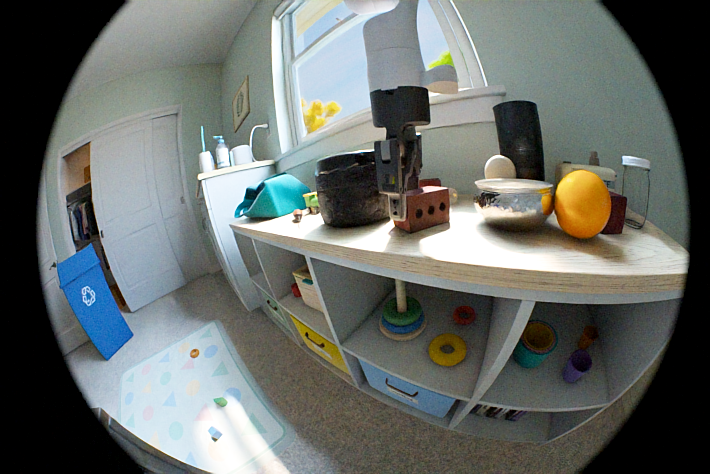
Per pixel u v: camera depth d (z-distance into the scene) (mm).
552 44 127
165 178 1198
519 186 219
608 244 79
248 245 801
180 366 472
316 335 519
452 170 462
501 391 181
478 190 207
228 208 795
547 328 208
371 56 152
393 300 443
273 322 901
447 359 279
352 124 565
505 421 210
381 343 381
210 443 170
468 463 152
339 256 254
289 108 902
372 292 487
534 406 116
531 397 136
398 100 167
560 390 107
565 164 174
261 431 302
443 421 294
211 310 1015
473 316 366
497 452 144
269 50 732
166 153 1153
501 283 130
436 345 319
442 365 279
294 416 393
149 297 996
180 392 326
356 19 491
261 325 891
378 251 208
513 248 147
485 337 315
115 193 660
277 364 631
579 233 104
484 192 191
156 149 1036
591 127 162
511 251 143
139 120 725
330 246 259
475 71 361
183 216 1427
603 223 76
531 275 110
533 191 141
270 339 785
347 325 411
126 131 621
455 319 383
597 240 96
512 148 247
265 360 647
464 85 408
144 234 1011
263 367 606
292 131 947
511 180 225
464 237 198
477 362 264
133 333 530
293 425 355
